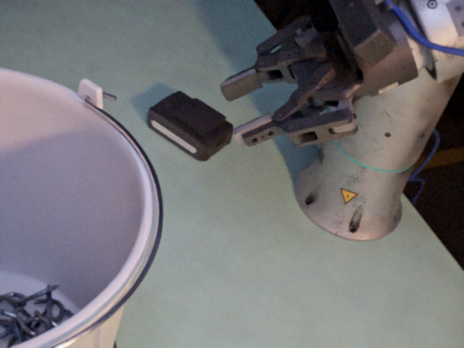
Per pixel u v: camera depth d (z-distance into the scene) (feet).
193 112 3.338
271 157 3.437
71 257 2.480
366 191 3.003
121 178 2.052
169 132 3.329
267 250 3.009
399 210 3.260
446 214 7.398
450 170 7.930
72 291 2.580
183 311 2.709
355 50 1.754
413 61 1.962
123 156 1.997
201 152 3.266
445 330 2.886
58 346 1.473
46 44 3.733
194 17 4.192
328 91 2.009
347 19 1.803
